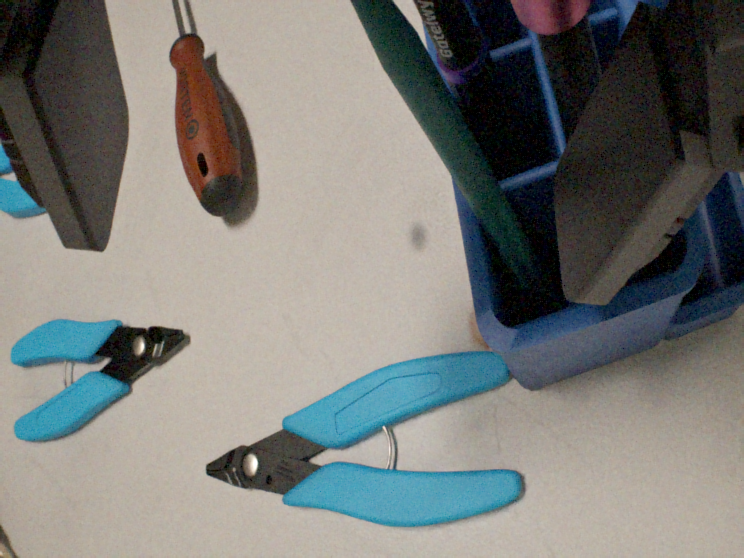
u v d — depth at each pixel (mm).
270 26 277
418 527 213
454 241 228
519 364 163
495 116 158
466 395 211
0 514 283
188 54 266
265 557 229
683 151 71
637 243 86
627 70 84
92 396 262
